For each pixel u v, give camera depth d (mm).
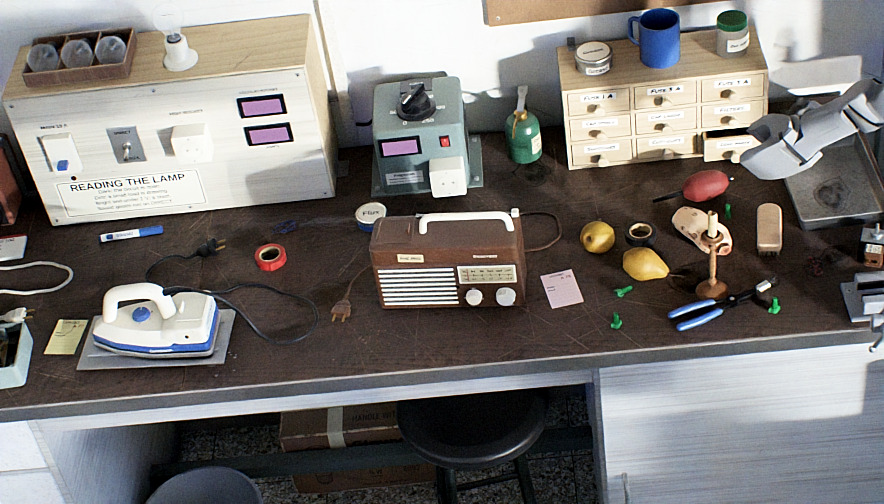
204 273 2817
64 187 2914
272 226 2899
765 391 2615
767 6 2867
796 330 2507
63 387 2629
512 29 2898
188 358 2628
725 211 2731
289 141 2834
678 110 2818
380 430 3334
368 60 2945
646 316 2578
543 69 2964
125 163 2871
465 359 2554
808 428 2685
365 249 2811
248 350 2641
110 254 2897
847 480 2788
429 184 2905
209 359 2619
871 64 2963
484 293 2616
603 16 2879
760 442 2710
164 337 2600
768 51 2939
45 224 2997
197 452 3634
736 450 2725
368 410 3374
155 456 3429
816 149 2442
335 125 3054
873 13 2881
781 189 2789
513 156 2946
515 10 2851
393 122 2837
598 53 2806
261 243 2864
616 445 2712
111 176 2896
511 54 2938
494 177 2927
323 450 3351
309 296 2729
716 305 2577
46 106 2779
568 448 3301
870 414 2660
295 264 2803
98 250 2911
